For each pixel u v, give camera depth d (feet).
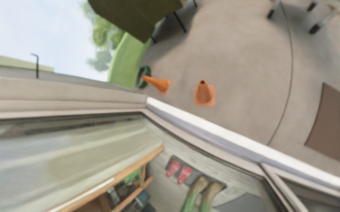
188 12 1.107
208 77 1.159
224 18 0.646
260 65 0.548
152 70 2.084
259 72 0.587
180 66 1.488
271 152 0.445
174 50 1.557
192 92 1.369
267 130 0.552
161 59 1.843
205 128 1.242
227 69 0.931
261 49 0.453
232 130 0.946
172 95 1.651
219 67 1.011
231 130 0.957
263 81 0.569
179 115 1.563
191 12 1.052
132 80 3.564
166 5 0.518
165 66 1.753
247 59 0.671
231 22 0.601
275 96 0.457
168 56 1.683
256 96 0.679
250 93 0.741
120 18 0.691
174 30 1.506
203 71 1.201
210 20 0.847
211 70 1.108
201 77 1.238
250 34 0.478
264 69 0.517
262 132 0.608
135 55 3.650
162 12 0.687
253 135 0.708
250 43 0.546
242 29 0.533
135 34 1.417
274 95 0.468
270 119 0.527
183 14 1.223
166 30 1.708
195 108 1.350
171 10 0.626
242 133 0.834
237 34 0.635
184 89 1.467
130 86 3.717
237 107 0.896
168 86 1.694
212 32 0.920
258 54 0.518
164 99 1.797
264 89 0.576
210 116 1.186
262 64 0.520
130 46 4.908
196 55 1.238
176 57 1.535
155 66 1.999
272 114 0.505
